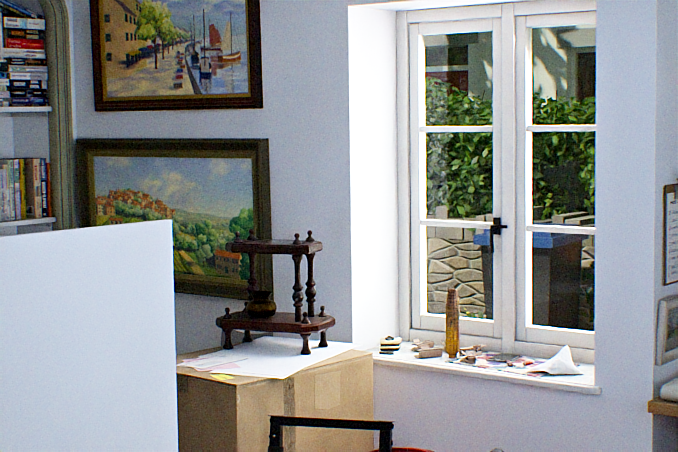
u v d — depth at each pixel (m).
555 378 4.068
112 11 5.164
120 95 5.188
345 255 4.536
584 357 4.301
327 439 4.148
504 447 4.183
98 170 5.298
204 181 4.916
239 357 4.224
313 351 4.328
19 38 5.180
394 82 4.686
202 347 5.032
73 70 5.370
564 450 4.042
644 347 3.838
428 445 4.377
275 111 4.685
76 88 5.376
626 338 3.873
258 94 4.697
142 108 5.081
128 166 5.179
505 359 4.329
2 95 5.117
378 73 4.600
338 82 4.488
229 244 4.356
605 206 3.879
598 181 3.887
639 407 3.865
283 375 3.935
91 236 2.889
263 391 3.911
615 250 3.871
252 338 4.827
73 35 5.359
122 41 5.146
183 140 4.919
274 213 4.732
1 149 5.447
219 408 3.885
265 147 4.689
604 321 3.914
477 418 4.240
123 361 2.986
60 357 2.833
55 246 2.807
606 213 3.879
